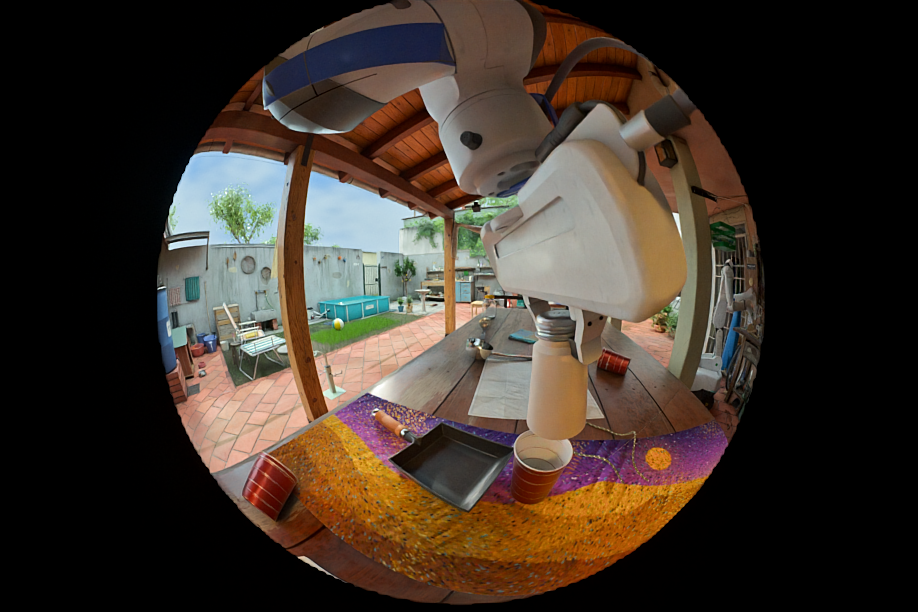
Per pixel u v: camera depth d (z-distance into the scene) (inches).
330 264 213.80
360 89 2.43
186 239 47.86
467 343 32.42
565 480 9.81
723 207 32.82
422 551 5.20
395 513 7.81
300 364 41.51
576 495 8.20
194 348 54.03
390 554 4.56
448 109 4.08
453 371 29.03
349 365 91.77
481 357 31.42
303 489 7.36
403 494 9.45
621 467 9.14
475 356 31.43
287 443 11.14
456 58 2.32
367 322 174.16
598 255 2.50
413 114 49.30
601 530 4.53
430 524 7.31
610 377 23.31
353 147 55.09
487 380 26.20
